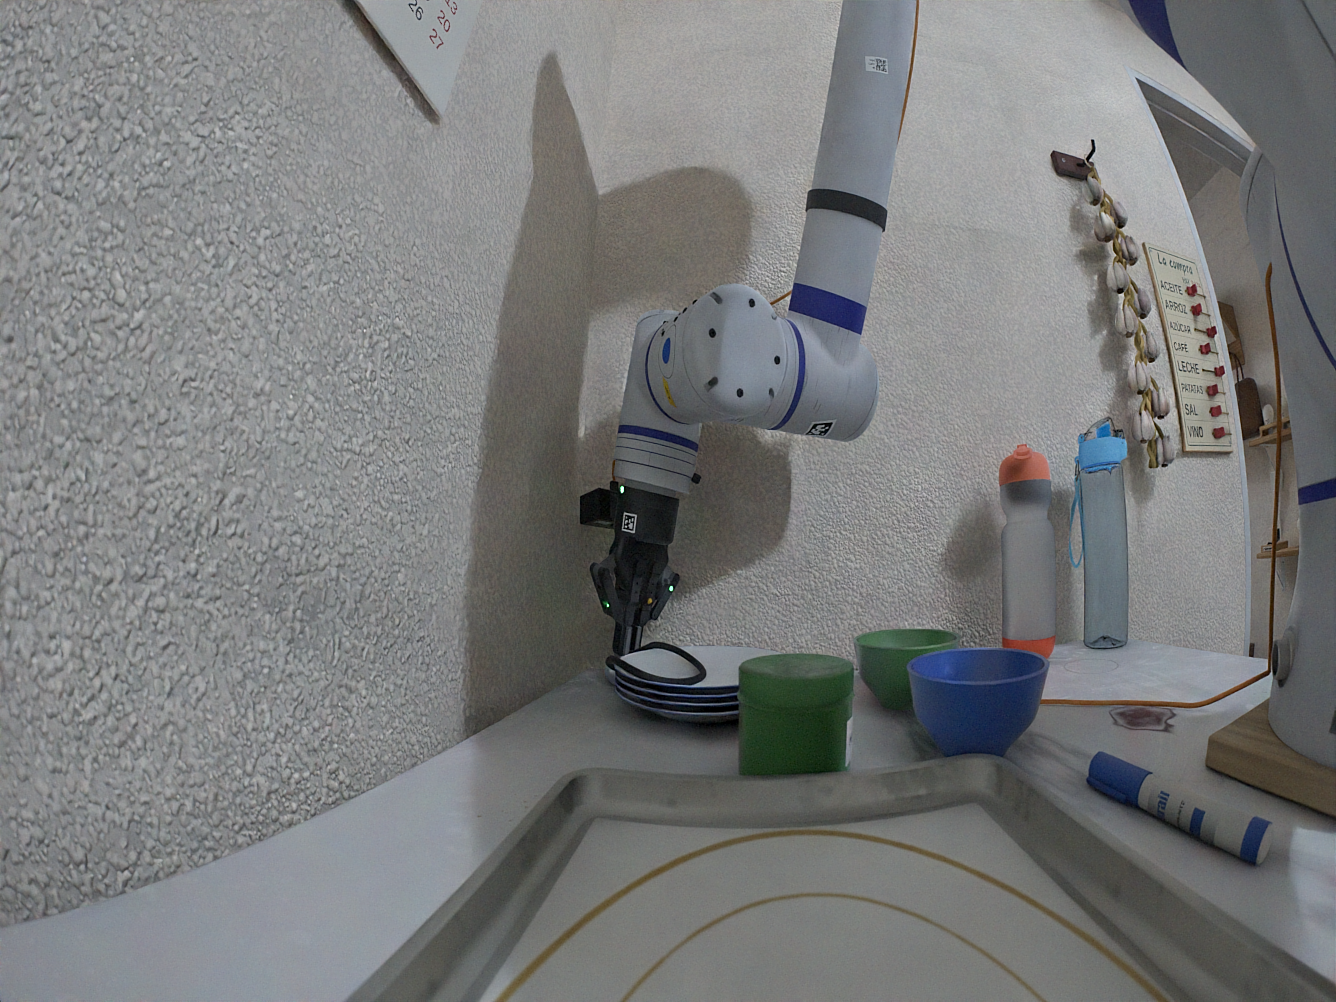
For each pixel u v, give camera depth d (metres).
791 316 0.464
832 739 0.257
